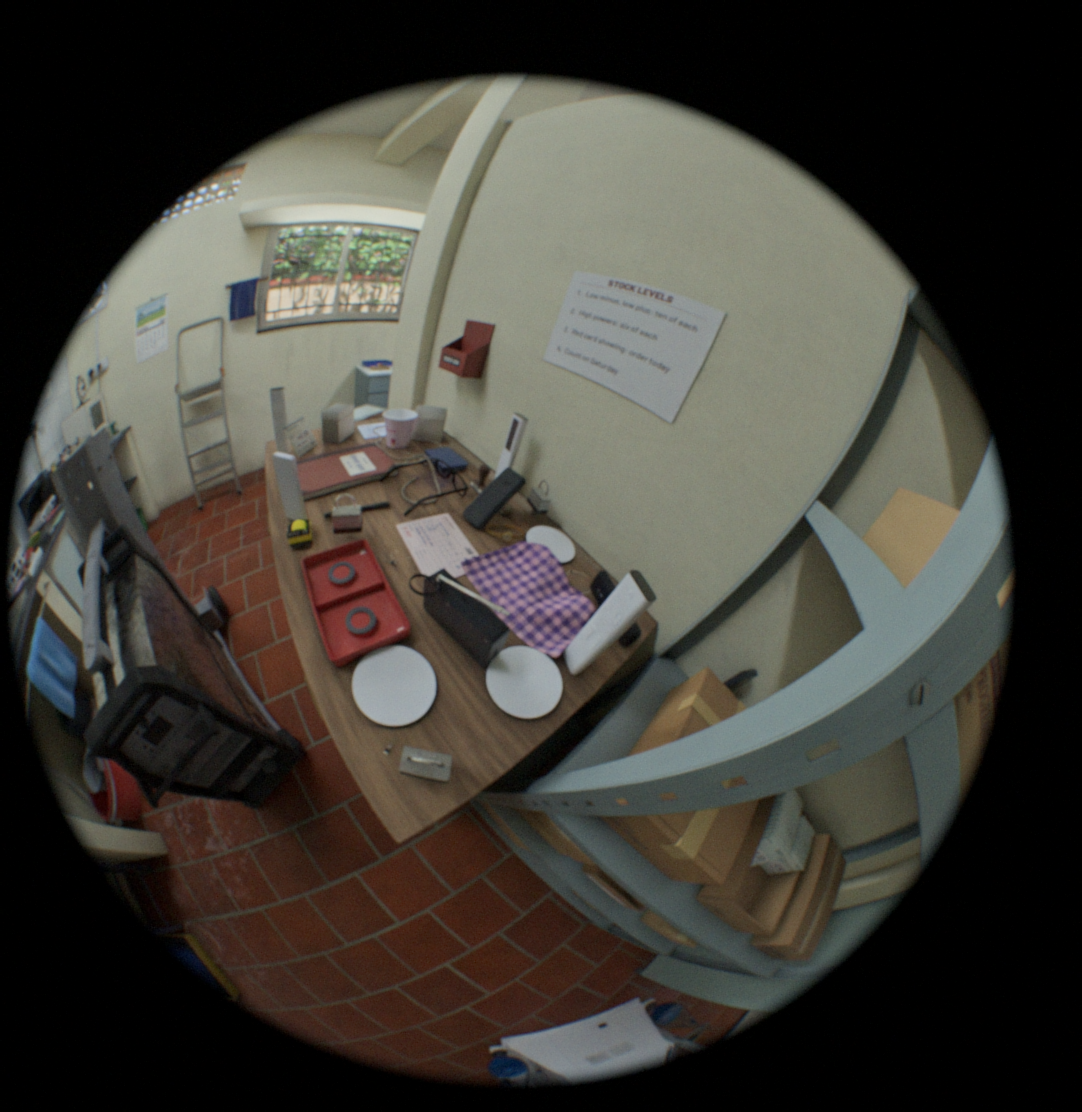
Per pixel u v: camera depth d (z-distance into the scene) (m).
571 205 0.219
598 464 0.488
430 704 0.300
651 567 0.481
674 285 0.231
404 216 0.761
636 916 0.362
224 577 1.140
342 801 0.763
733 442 0.297
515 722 0.320
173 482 1.160
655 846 0.217
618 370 0.377
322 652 0.302
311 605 0.336
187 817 0.360
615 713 0.392
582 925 0.583
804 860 0.143
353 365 1.765
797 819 0.214
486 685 0.339
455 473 0.572
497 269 0.418
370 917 0.464
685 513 0.398
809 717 0.060
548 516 0.624
